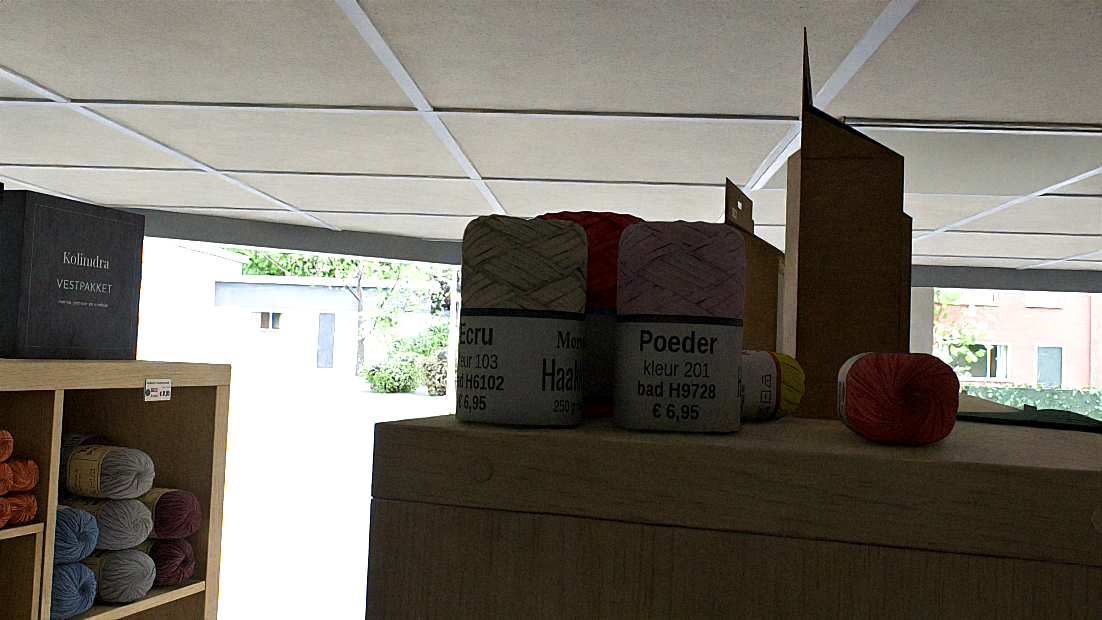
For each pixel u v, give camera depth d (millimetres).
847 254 683
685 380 487
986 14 1101
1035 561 395
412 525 483
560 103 1564
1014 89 1387
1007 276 3726
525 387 489
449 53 1324
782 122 1605
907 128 1596
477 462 472
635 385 497
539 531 462
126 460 1505
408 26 1220
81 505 1518
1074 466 403
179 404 1715
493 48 1295
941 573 406
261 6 1169
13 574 1349
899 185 676
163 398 1562
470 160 2058
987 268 3732
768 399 616
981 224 2666
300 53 1351
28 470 1333
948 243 3090
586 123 1691
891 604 411
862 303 679
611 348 567
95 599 1505
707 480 438
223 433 1711
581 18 1167
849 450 437
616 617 448
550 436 463
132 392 1748
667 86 1442
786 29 1177
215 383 1687
